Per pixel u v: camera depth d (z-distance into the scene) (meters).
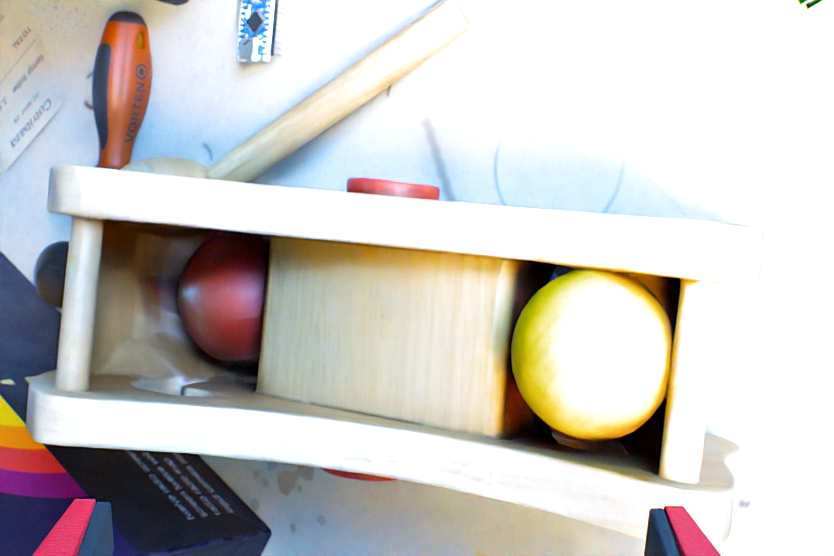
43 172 0.643
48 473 0.501
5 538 0.453
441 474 0.365
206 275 0.424
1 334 0.582
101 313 0.423
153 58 0.599
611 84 0.456
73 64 0.633
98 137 0.586
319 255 0.401
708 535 0.320
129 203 0.371
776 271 0.418
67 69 0.636
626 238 0.334
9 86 0.662
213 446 0.378
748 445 0.421
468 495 0.485
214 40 0.575
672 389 0.330
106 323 0.427
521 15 0.480
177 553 0.498
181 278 0.435
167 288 0.449
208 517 0.527
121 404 0.374
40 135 0.646
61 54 0.639
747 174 0.425
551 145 0.470
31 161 0.649
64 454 0.518
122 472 0.527
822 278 0.409
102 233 0.383
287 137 0.507
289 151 0.512
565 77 0.468
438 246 0.367
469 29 0.494
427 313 0.381
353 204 0.374
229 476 0.559
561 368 0.329
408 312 0.385
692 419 0.328
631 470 0.339
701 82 0.436
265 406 0.388
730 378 0.426
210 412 0.378
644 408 0.333
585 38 0.463
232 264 0.423
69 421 0.371
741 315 0.424
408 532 0.501
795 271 0.414
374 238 0.373
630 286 0.337
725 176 0.430
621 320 0.329
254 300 0.420
